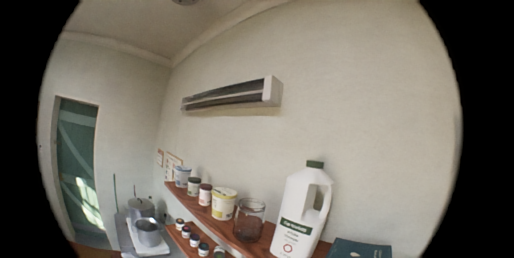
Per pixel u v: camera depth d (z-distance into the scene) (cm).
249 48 73.6
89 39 66.0
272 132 56.6
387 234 21.5
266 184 54.4
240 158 65.1
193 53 127.8
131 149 136.4
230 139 71.2
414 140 22.8
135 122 139.5
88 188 96.5
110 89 110.1
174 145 116.6
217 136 78.2
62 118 64.3
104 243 83.6
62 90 51.1
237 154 66.6
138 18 74.8
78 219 62.9
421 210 14.6
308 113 48.2
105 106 107.7
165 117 146.4
